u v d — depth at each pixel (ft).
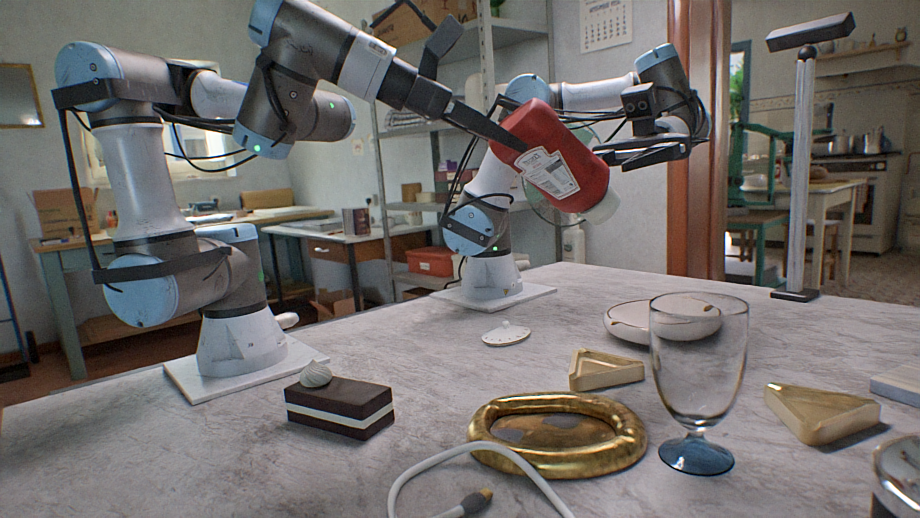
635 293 3.486
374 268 12.643
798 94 2.914
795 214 3.046
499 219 3.123
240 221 11.852
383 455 1.765
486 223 3.033
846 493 1.411
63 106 1.954
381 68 1.794
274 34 1.728
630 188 7.104
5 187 11.336
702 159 6.654
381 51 1.799
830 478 1.477
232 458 1.818
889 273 13.518
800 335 2.543
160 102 2.103
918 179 15.731
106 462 1.854
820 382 2.049
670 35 6.244
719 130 6.863
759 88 18.477
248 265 2.506
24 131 11.437
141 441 1.986
